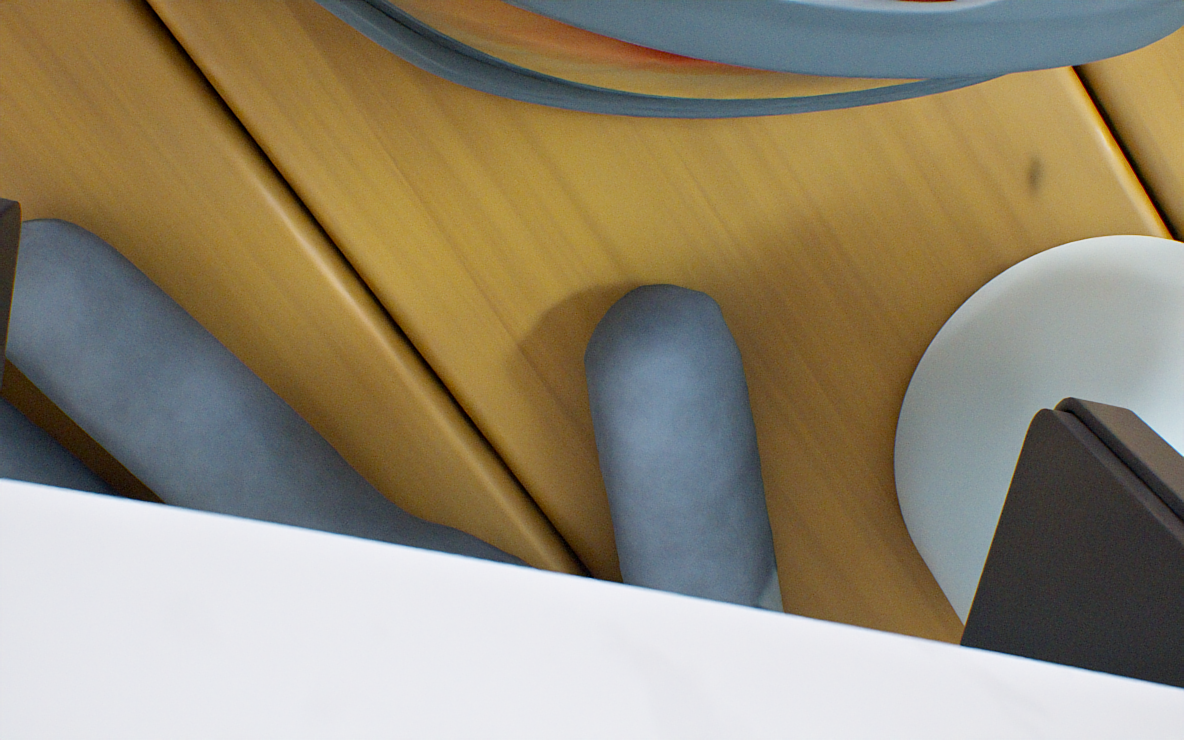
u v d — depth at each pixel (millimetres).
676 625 66
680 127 229
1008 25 160
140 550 62
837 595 253
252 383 223
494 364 237
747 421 225
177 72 222
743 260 235
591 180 230
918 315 240
